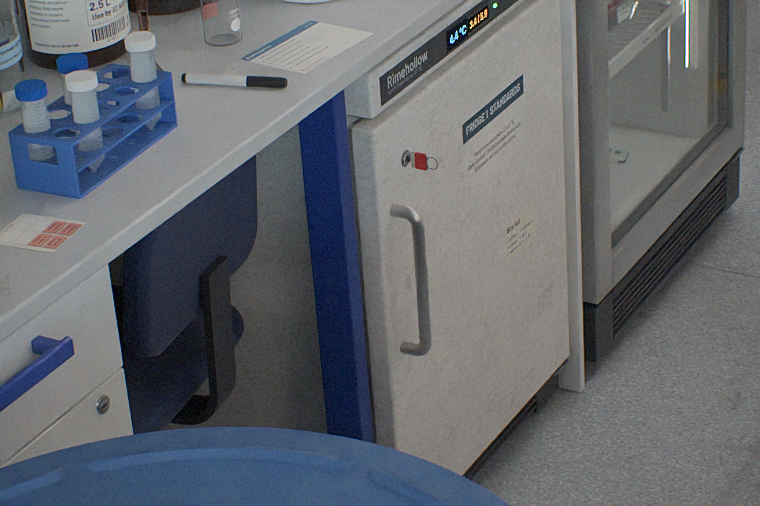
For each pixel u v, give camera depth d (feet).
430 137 9.295
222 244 8.516
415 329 9.518
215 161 7.516
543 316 10.837
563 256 10.929
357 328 9.162
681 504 10.412
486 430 10.450
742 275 12.501
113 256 7.033
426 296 9.214
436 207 9.479
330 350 9.253
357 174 8.965
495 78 9.786
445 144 9.443
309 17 8.759
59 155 7.255
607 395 11.383
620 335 11.958
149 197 7.282
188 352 8.879
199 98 8.052
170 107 7.804
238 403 9.994
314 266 9.075
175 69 8.338
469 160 9.694
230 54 8.443
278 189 9.239
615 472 10.707
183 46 8.558
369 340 9.368
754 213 13.223
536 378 10.907
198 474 5.934
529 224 10.451
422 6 8.786
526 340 10.695
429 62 9.138
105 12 8.330
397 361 9.414
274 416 9.907
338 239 8.932
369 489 5.806
